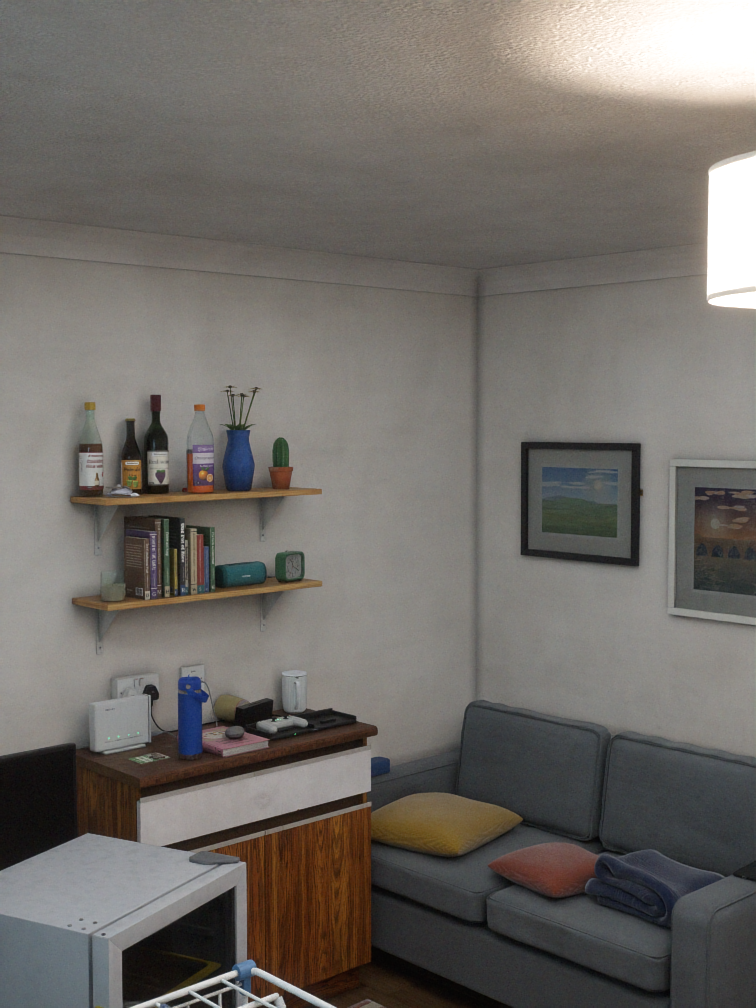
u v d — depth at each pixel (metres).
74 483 3.807
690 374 4.258
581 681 4.653
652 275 4.341
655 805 4.062
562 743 4.349
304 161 2.803
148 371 3.961
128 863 2.885
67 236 3.721
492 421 4.909
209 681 4.173
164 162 2.810
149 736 3.875
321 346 4.423
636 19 1.814
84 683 3.862
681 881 3.648
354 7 1.758
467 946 3.947
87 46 1.938
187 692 3.682
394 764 4.757
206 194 3.209
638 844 4.090
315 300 4.396
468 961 3.947
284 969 3.922
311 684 4.466
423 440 4.778
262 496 4.030
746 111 2.357
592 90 2.204
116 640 3.930
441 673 4.903
